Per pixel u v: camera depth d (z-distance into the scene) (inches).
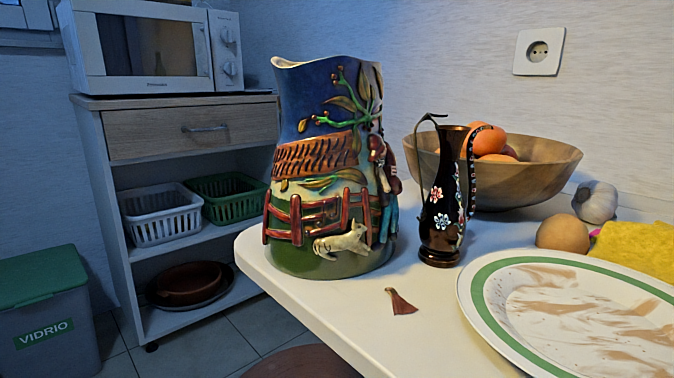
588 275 12.80
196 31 41.71
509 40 27.44
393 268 14.21
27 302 37.14
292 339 51.31
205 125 44.59
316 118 12.32
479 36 29.09
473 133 13.74
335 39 41.63
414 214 19.65
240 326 53.74
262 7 51.49
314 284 13.08
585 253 15.09
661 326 10.71
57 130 47.20
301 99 12.23
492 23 28.12
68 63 44.17
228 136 46.98
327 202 12.66
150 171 55.40
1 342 37.13
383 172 13.44
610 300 12.01
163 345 49.83
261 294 61.50
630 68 22.44
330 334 10.98
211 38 43.04
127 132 39.03
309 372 23.79
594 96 24.13
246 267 14.89
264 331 52.77
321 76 11.75
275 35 50.48
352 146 12.67
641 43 21.82
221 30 43.58
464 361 9.67
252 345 50.05
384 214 13.59
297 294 12.49
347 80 12.08
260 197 54.55
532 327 10.71
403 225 18.22
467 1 29.24
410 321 11.20
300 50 46.93
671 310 10.89
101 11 35.39
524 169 16.44
